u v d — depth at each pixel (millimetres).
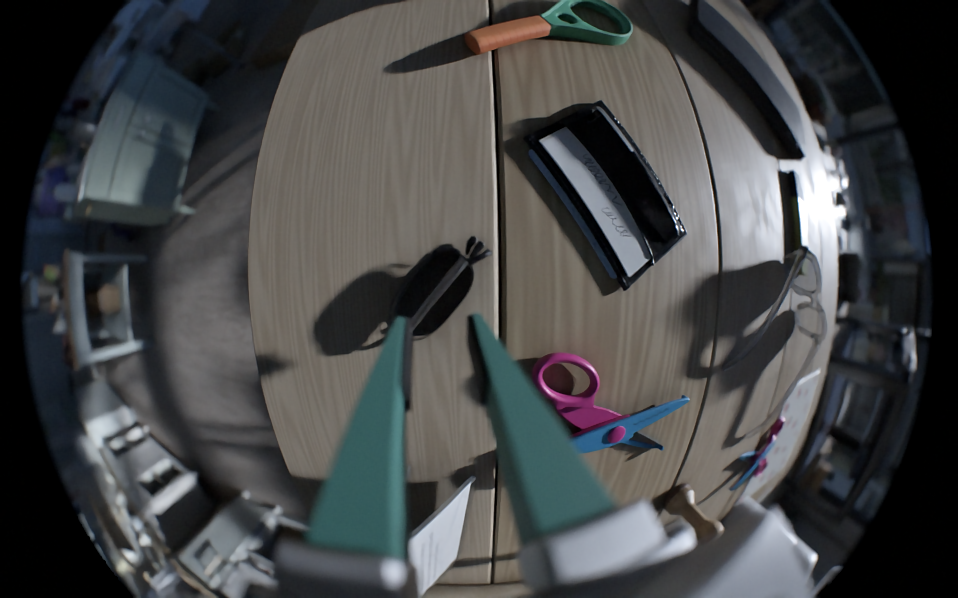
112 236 754
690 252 134
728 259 135
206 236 829
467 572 152
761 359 143
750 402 146
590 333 136
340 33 117
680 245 134
